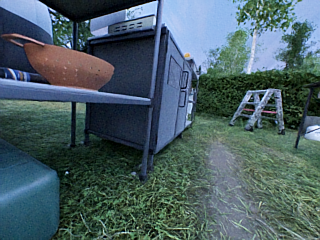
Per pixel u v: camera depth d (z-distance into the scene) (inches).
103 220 12.52
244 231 13.39
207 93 130.94
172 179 19.37
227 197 18.25
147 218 13.69
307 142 62.86
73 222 12.24
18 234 7.76
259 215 15.69
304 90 97.44
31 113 60.34
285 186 22.08
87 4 20.65
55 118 55.05
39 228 8.79
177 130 35.55
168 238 11.91
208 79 129.82
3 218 7.02
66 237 10.85
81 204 14.16
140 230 11.77
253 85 112.58
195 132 57.39
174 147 34.56
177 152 31.60
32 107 78.84
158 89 20.65
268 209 15.90
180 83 30.53
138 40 22.53
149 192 17.59
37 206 8.47
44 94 6.52
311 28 807.39
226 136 56.94
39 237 8.88
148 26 20.58
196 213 14.91
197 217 14.49
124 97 12.57
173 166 25.05
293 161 35.21
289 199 19.03
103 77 13.20
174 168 22.89
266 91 75.97
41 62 10.12
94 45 27.53
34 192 8.24
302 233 13.94
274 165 30.81
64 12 22.56
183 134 52.50
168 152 31.88
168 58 21.01
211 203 16.78
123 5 18.83
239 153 37.55
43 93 6.48
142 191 17.44
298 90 100.13
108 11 20.31
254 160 33.41
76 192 16.18
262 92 79.27
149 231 12.27
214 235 12.62
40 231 8.88
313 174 28.42
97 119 29.06
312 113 96.88
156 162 26.25
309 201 19.42
